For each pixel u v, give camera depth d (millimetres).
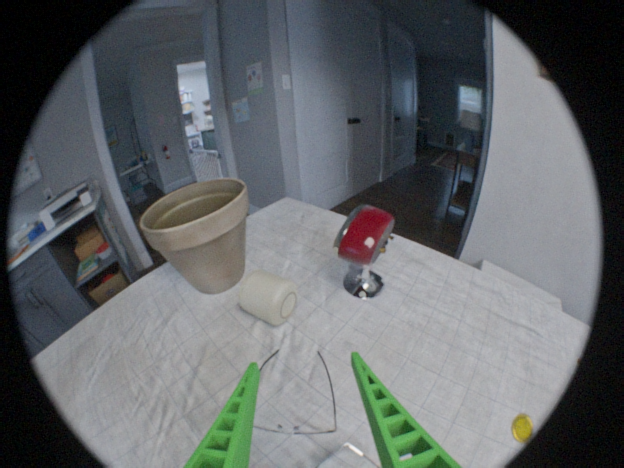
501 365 254
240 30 1166
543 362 212
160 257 1945
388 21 1754
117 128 3890
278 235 670
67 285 828
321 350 362
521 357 246
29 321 575
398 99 2677
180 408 262
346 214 2320
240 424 68
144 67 2155
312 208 798
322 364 340
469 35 1862
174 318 428
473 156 1568
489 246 638
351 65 1744
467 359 291
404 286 464
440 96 4698
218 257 408
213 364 342
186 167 3738
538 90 255
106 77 2220
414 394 268
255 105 1561
